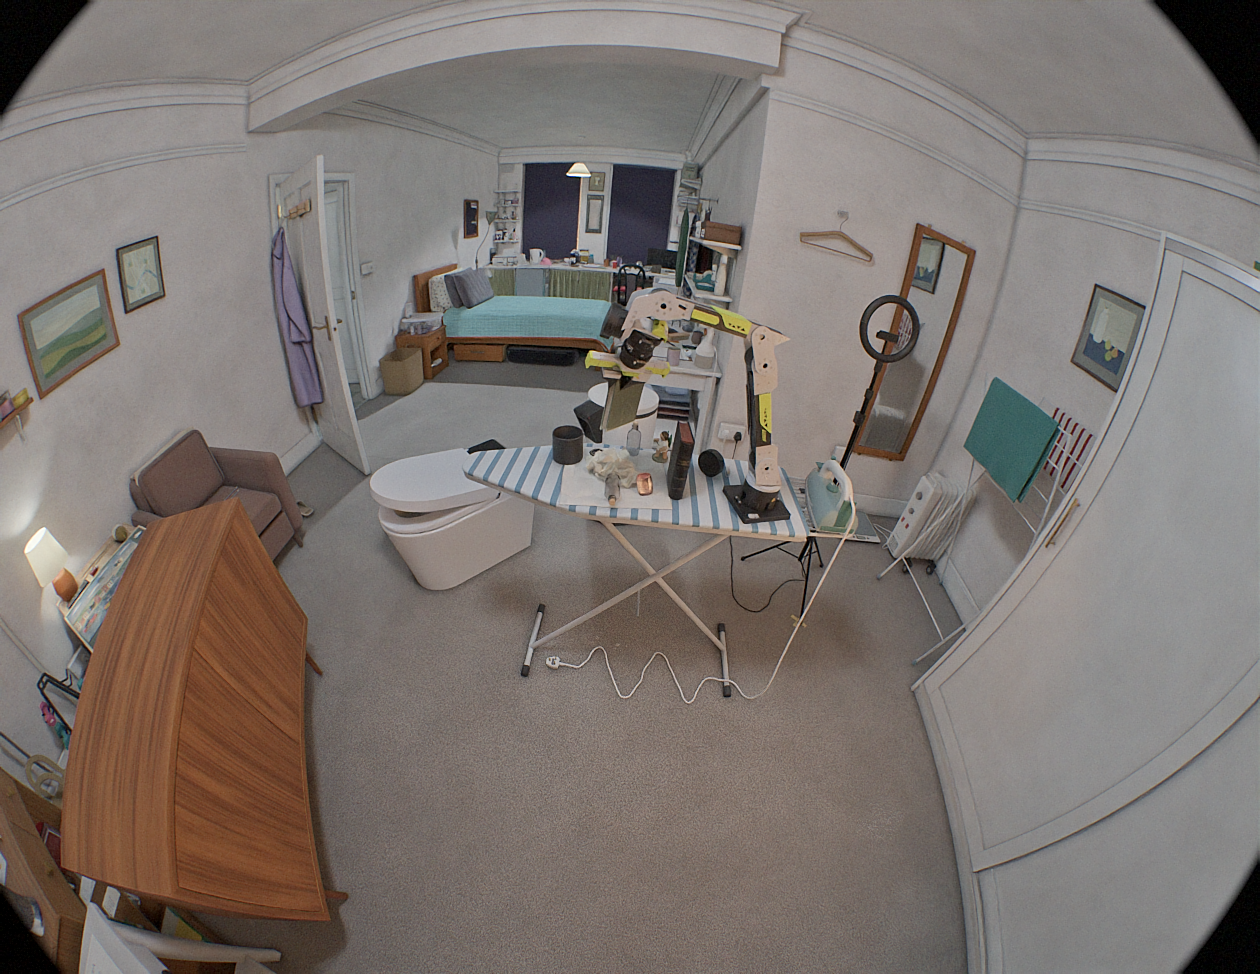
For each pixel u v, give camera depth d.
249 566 0.918
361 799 1.002
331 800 0.964
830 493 1.032
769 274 1.760
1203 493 0.288
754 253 1.706
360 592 1.713
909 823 1.007
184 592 0.623
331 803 0.956
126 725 0.332
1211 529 0.256
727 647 1.690
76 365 0.618
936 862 0.850
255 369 1.900
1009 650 0.990
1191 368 0.290
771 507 1.024
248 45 0.498
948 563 1.912
